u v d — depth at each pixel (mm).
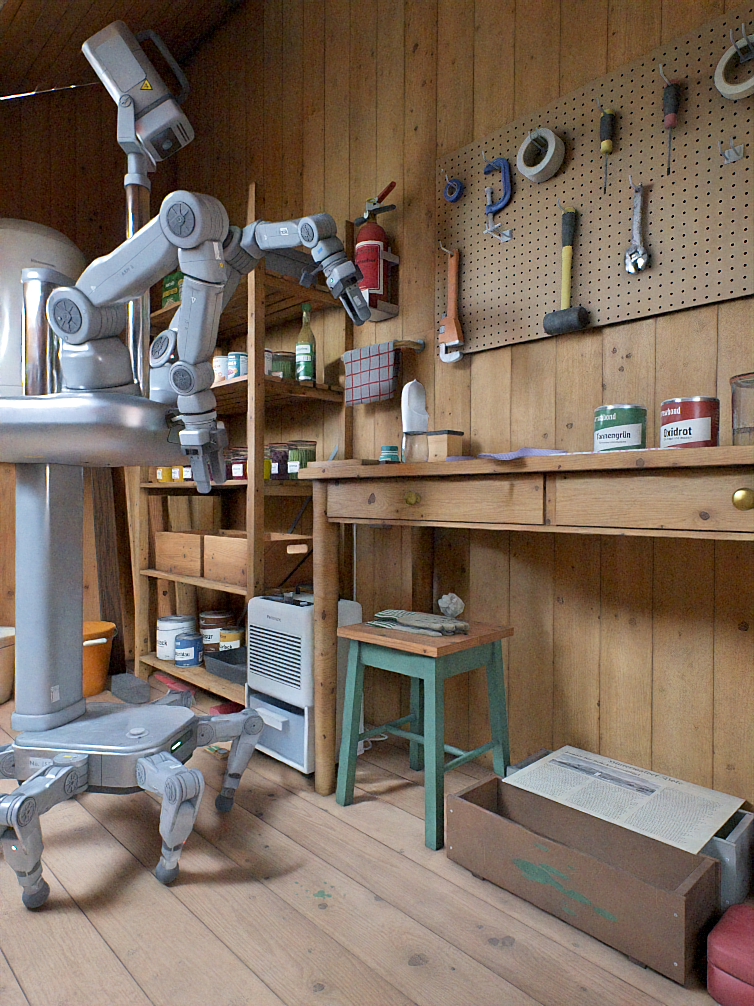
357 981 1059
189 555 2462
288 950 1130
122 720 1515
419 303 2082
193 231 1113
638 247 1511
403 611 1755
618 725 1601
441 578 2017
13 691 2638
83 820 1581
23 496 1448
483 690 1901
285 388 2117
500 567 1855
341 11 2356
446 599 1774
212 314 1198
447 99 1994
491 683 1673
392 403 2173
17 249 2384
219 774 1845
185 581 2361
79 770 1329
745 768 1396
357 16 2293
